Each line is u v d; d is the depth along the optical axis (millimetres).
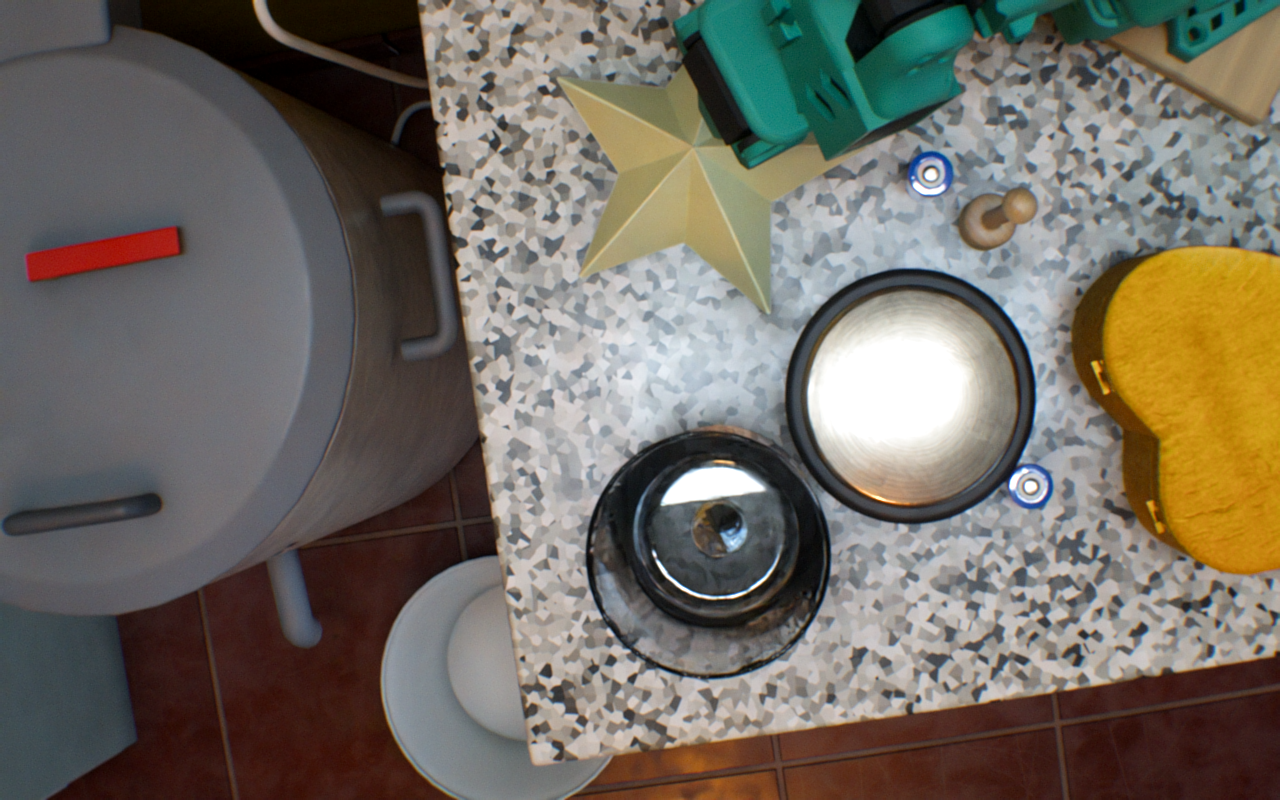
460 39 711
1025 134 694
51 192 991
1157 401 621
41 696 1457
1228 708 1570
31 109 993
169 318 988
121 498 995
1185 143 689
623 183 698
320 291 989
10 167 994
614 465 711
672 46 704
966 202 697
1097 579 697
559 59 708
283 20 1421
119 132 989
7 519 971
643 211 675
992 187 696
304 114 1100
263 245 985
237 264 986
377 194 1145
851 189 700
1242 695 1570
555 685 716
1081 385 696
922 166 666
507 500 715
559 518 713
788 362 704
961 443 661
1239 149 688
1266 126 686
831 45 468
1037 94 693
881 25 444
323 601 1632
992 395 660
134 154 988
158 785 1651
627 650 713
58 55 993
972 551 701
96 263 972
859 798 1599
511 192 711
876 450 663
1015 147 695
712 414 707
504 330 713
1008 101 694
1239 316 617
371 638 1629
